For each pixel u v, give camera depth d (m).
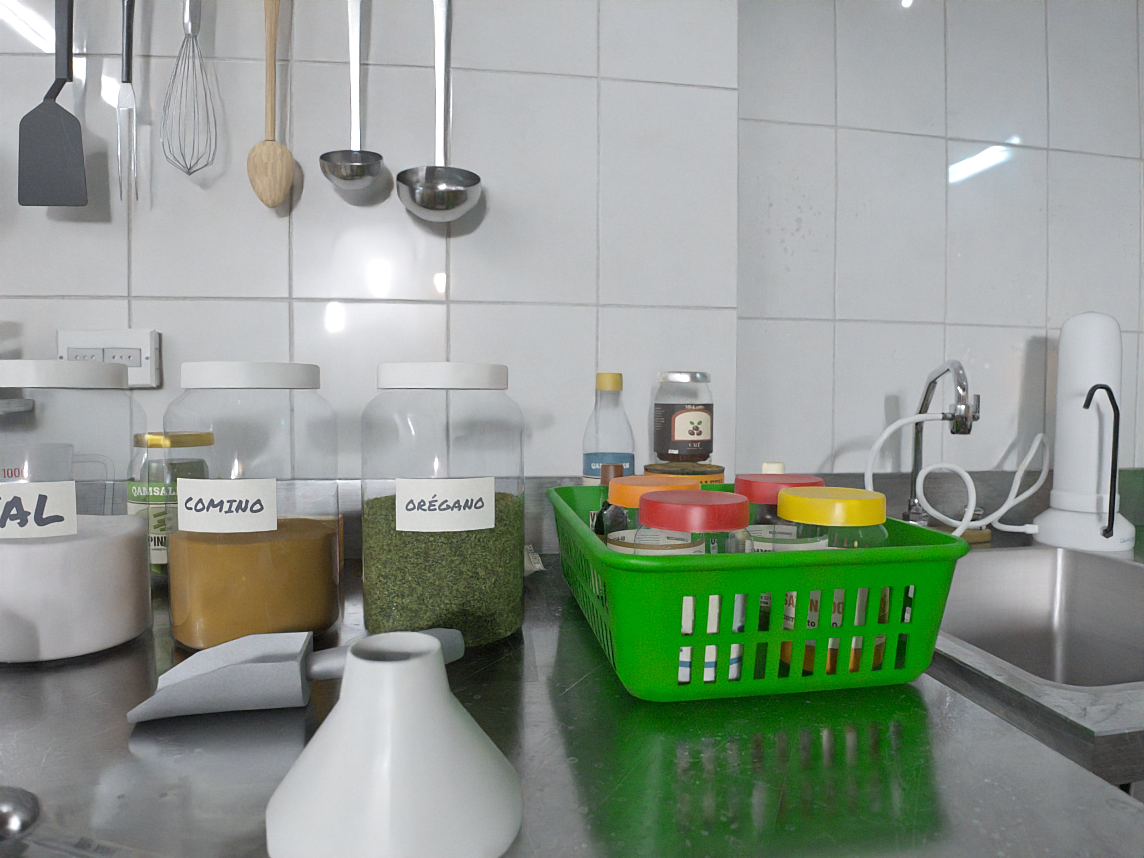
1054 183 1.166
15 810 0.303
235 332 0.891
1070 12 1.156
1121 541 0.972
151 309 0.874
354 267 0.909
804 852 0.307
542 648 0.571
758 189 1.088
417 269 0.922
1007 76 1.143
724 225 0.979
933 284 1.140
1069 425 1.016
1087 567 0.964
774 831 0.324
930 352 1.145
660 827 0.328
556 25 0.932
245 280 0.890
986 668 0.520
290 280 0.900
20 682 0.477
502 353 0.943
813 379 1.115
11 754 0.378
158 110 0.863
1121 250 1.192
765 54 1.079
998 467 1.173
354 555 0.887
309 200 0.897
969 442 1.163
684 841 0.317
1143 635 0.871
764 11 1.076
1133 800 0.337
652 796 0.355
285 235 0.895
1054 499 1.040
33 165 0.791
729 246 0.981
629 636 0.450
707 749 0.404
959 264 1.145
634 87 0.951
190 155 0.872
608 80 0.948
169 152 0.868
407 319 0.923
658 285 0.969
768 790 0.359
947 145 1.134
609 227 0.955
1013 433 1.175
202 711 0.428
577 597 0.639
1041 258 1.169
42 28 0.837
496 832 0.304
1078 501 1.005
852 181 1.110
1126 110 1.182
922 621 0.469
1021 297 1.166
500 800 0.317
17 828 0.299
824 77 1.095
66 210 0.853
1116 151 1.182
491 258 0.935
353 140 0.876
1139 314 1.206
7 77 0.834
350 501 0.883
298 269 0.899
